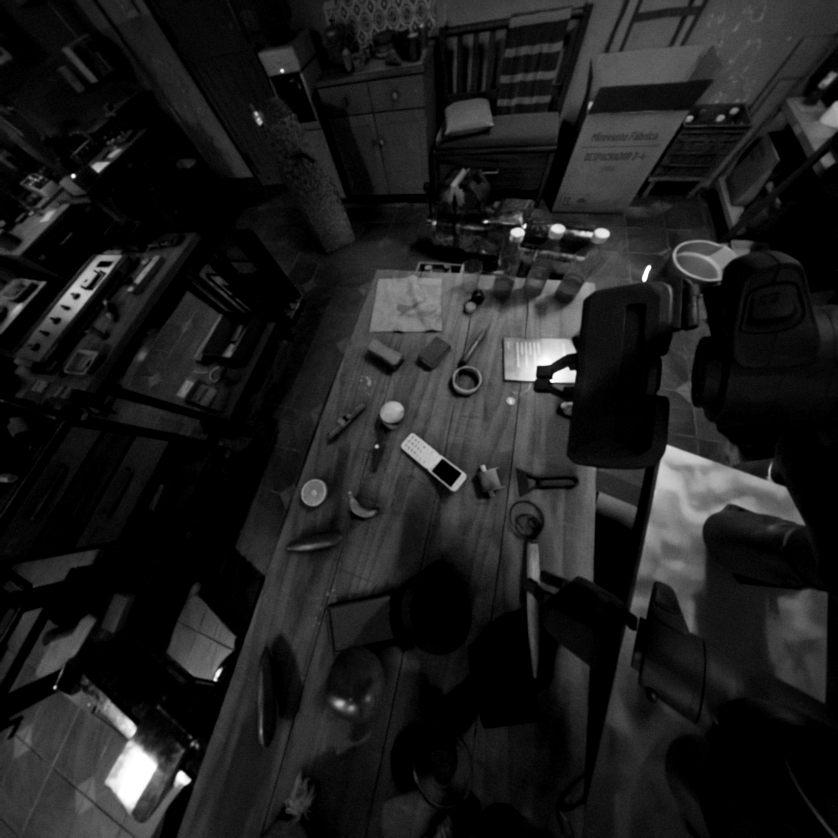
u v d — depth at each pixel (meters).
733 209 1.511
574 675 0.444
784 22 1.186
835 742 0.138
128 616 1.110
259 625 0.551
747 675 0.218
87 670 0.882
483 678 0.428
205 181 2.445
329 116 1.688
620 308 0.226
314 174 1.597
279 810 0.435
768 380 0.142
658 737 0.443
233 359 1.441
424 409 0.675
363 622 0.515
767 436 1.158
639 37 1.334
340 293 1.916
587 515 0.532
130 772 0.724
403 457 0.638
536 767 0.408
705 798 0.185
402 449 0.646
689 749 0.420
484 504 0.572
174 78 1.955
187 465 1.406
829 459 0.148
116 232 1.102
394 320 0.790
